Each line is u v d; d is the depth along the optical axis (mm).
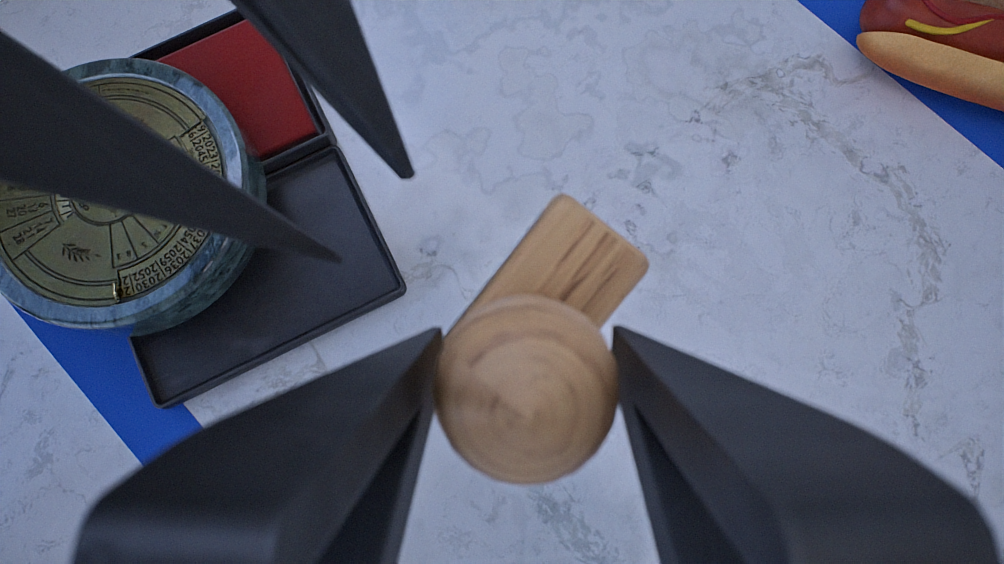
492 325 119
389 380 111
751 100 329
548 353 116
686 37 336
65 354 314
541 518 295
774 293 311
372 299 312
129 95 296
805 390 302
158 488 76
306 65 131
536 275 165
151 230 284
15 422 309
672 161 324
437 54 338
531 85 333
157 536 71
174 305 279
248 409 98
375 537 112
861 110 326
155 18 346
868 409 300
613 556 291
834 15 336
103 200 112
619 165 324
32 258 283
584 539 293
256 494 75
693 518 113
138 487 76
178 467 81
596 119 329
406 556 293
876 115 326
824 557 68
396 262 318
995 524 289
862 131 324
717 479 87
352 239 318
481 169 326
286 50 136
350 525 113
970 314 306
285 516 72
